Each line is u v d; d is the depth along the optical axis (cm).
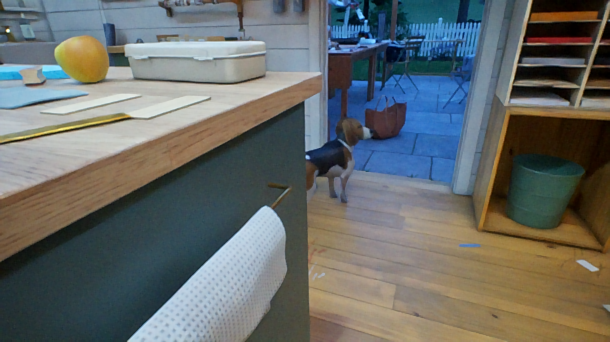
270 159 47.2
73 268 21.8
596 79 134.6
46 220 18.0
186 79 48.9
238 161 39.2
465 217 173.6
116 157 21.5
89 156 20.4
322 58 198.7
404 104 309.9
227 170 37.3
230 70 45.4
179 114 30.4
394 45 486.4
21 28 248.2
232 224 39.9
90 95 40.8
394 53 493.0
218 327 29.4
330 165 170.1
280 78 51.4
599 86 128.3
